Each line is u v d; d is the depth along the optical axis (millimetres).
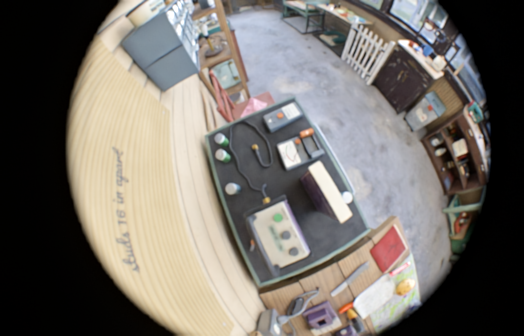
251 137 519
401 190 1194
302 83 1798
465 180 725
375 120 1534
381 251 341
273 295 320
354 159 1374
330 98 1682
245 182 458
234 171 474
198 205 341
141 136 205
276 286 350
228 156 476
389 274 290
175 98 444
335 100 1668
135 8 114
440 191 1089
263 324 197
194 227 282
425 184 1169
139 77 243
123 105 165
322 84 1779
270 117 512
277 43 2231
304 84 1789
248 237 390
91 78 77
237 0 3062
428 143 1272
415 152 1336
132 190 144
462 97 689
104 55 99
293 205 422
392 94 1470
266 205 269
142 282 71
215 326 105
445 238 805
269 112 556
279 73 1897
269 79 1859
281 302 306
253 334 145
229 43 760
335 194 248
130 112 184
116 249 67
